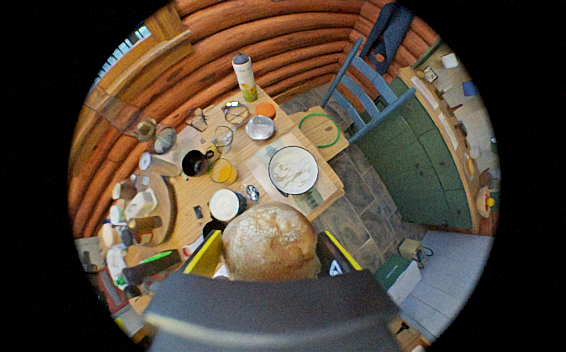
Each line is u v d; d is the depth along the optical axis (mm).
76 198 307
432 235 1145
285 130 499
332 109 1367
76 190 293
